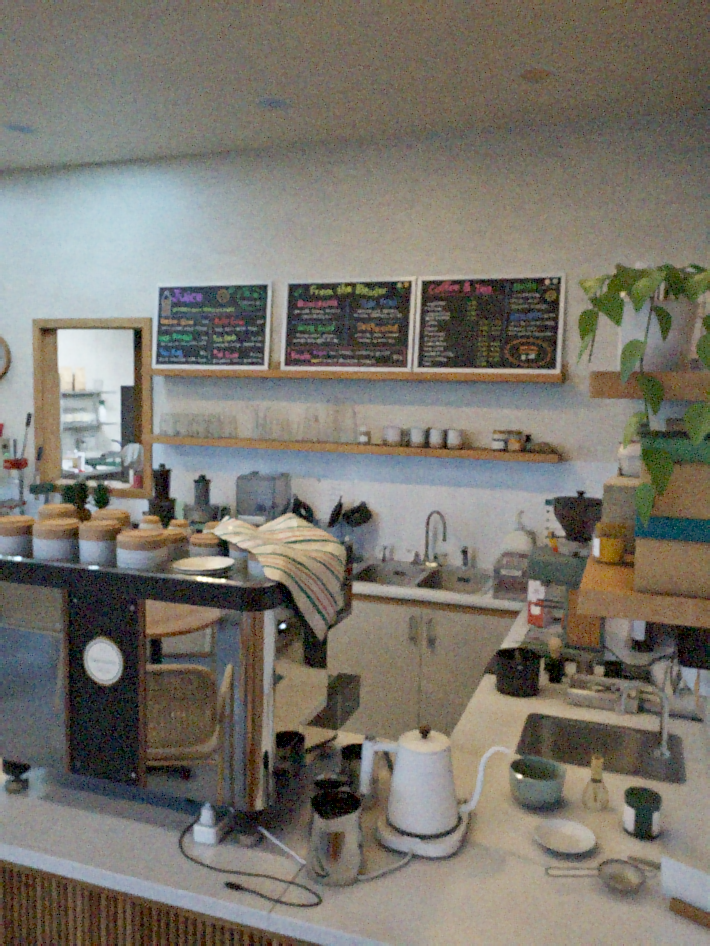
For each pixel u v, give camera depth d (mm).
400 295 4117
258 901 1419
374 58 3107
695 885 1387
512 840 1628
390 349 4134
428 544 4119
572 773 1919
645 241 3726
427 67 3184
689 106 3554
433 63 3143
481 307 3978
